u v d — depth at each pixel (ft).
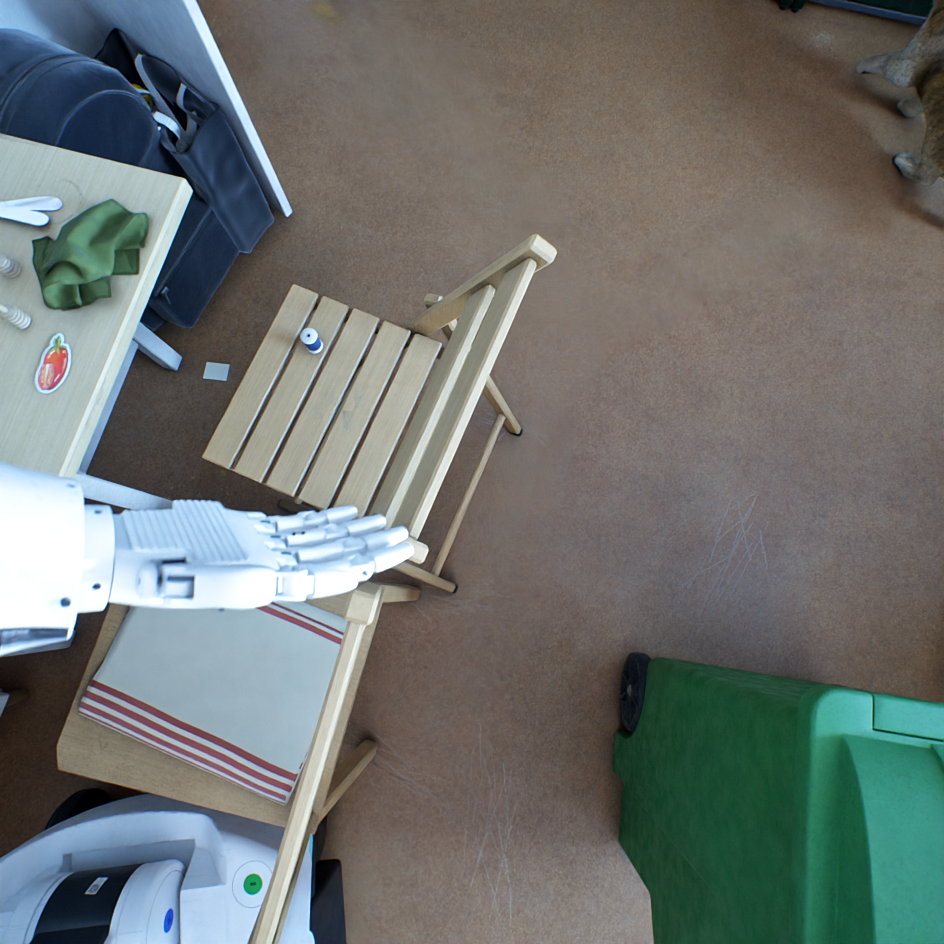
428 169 5.214
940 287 4.981
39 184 2.416
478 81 5.408
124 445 4.685
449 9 5.577
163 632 2.936
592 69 5.437
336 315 3.322
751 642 4.375
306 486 3.118
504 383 4.797
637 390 4.786
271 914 1.617
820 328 4.901
